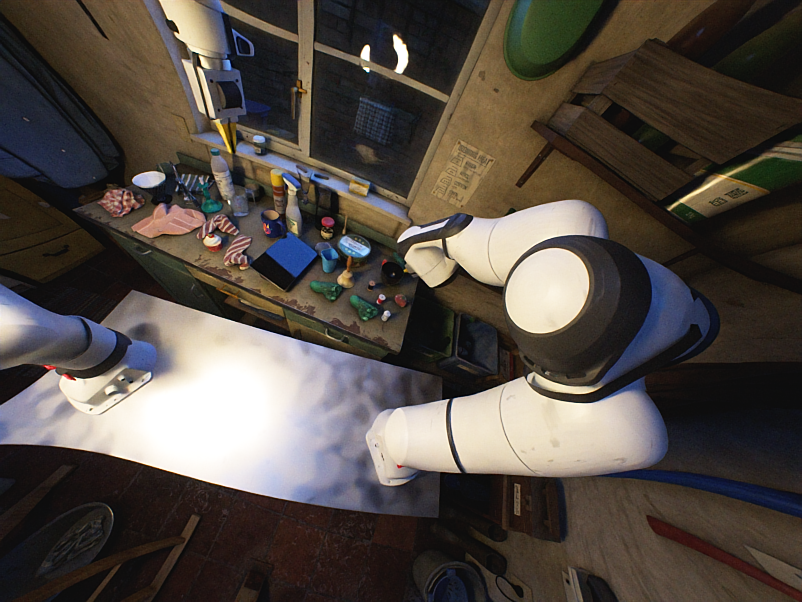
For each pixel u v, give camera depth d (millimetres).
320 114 1898
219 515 947
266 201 1021
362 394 675
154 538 828
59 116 798
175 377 537
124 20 600
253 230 897
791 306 530
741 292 592
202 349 598
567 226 181
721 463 521
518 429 185
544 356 143
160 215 747
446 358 1269
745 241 578
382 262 993
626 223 653
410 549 1099
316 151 2226
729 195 404
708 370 528
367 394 680
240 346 638
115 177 1268
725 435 529
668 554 541
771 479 477
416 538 1138
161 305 620
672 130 343
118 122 907
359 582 960
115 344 419
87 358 364
